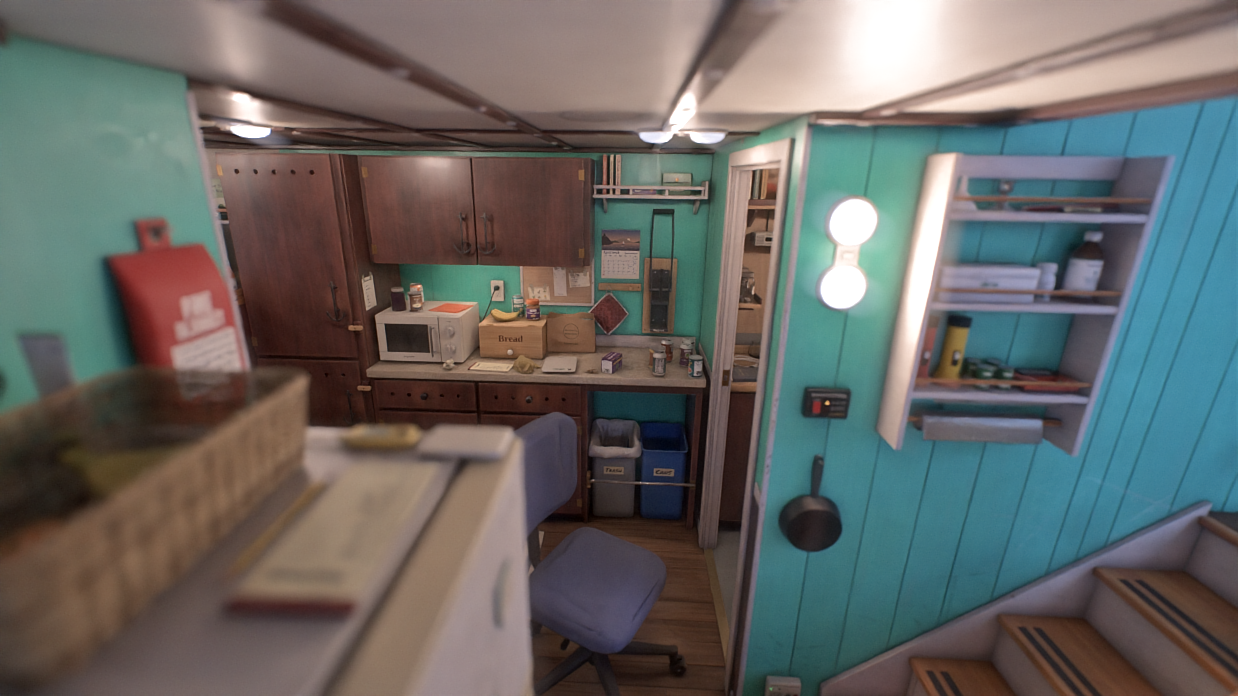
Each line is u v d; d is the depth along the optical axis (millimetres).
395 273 2885
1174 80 774
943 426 1340
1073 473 1456
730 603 2330
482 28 550
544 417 1964
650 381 2528
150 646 374
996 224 1265
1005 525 1517
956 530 1531
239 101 1131
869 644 1676
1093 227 1255
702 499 2620
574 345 2872
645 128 1588
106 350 716
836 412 1412
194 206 853
